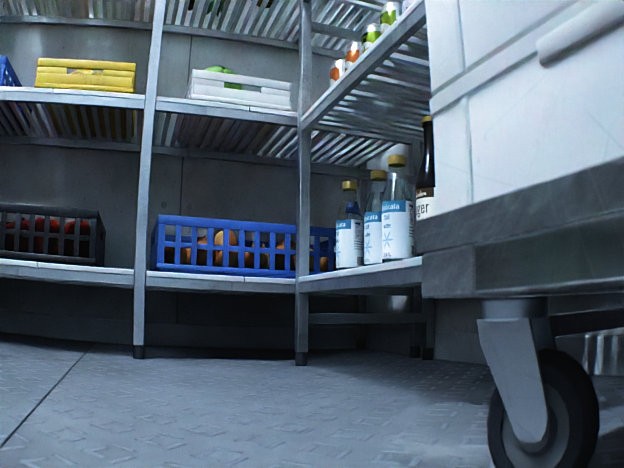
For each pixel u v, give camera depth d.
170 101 1.358
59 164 1.659
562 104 0.260
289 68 1.976
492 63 0.322
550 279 0.259
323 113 1.242
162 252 1.323
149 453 0.461
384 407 0.747
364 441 0.547
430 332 1.447
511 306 0.343
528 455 0.329
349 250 1.259
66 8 1.714
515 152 0.302
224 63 1.894
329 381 1.037
